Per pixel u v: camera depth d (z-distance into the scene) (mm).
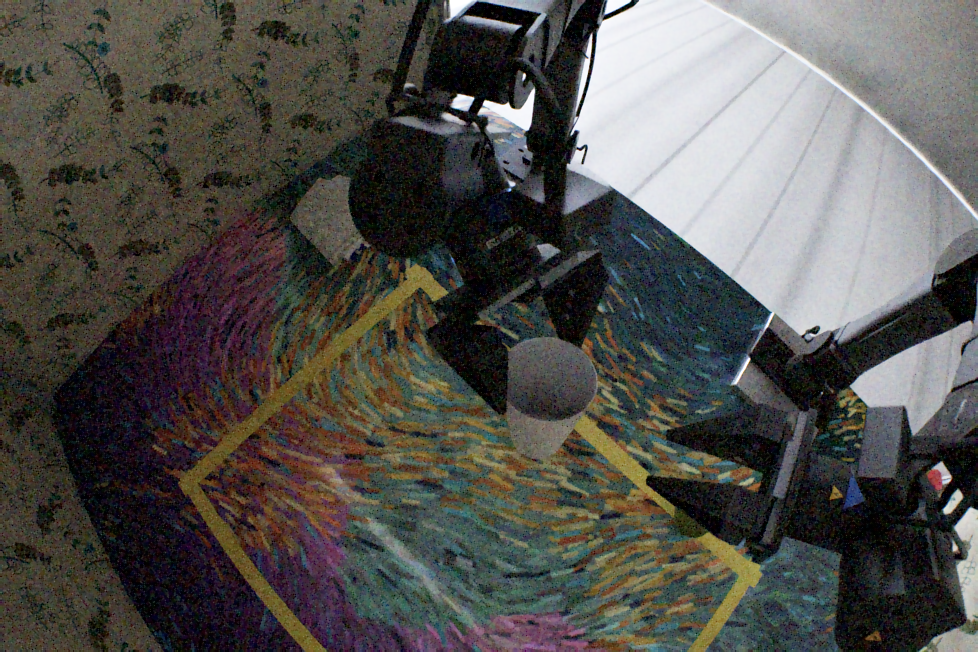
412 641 444
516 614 467
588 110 2142
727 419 277
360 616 454
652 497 539
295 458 540
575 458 561
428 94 255
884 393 1478
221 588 447
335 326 631
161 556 452
